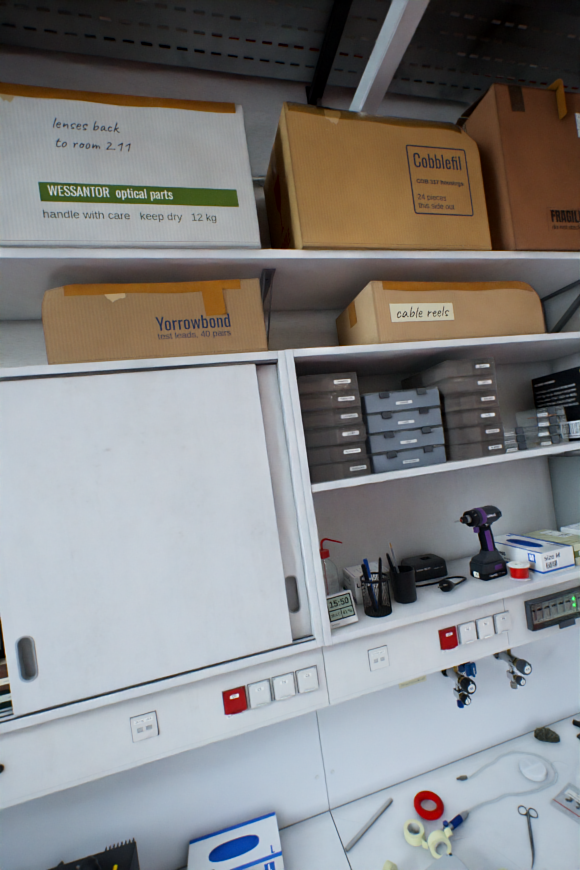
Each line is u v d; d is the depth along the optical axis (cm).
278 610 91.3
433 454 106.7
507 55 127.2
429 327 104.4
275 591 91.2
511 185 110.5
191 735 87.7
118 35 106.4
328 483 94.7
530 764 117.9
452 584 110.3
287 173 97.0
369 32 114.4
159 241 84.9
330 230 95.3
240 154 90.1
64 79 112.9
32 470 79.3
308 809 112.1
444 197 104.5
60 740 81.1
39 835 94.9
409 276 113.4
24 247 79.4
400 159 101.3
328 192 95.5
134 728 84.5
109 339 84.5
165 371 86.6
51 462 80.2
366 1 106.3
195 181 87.4
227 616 88.2
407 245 101.0
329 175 95.7
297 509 93.8
